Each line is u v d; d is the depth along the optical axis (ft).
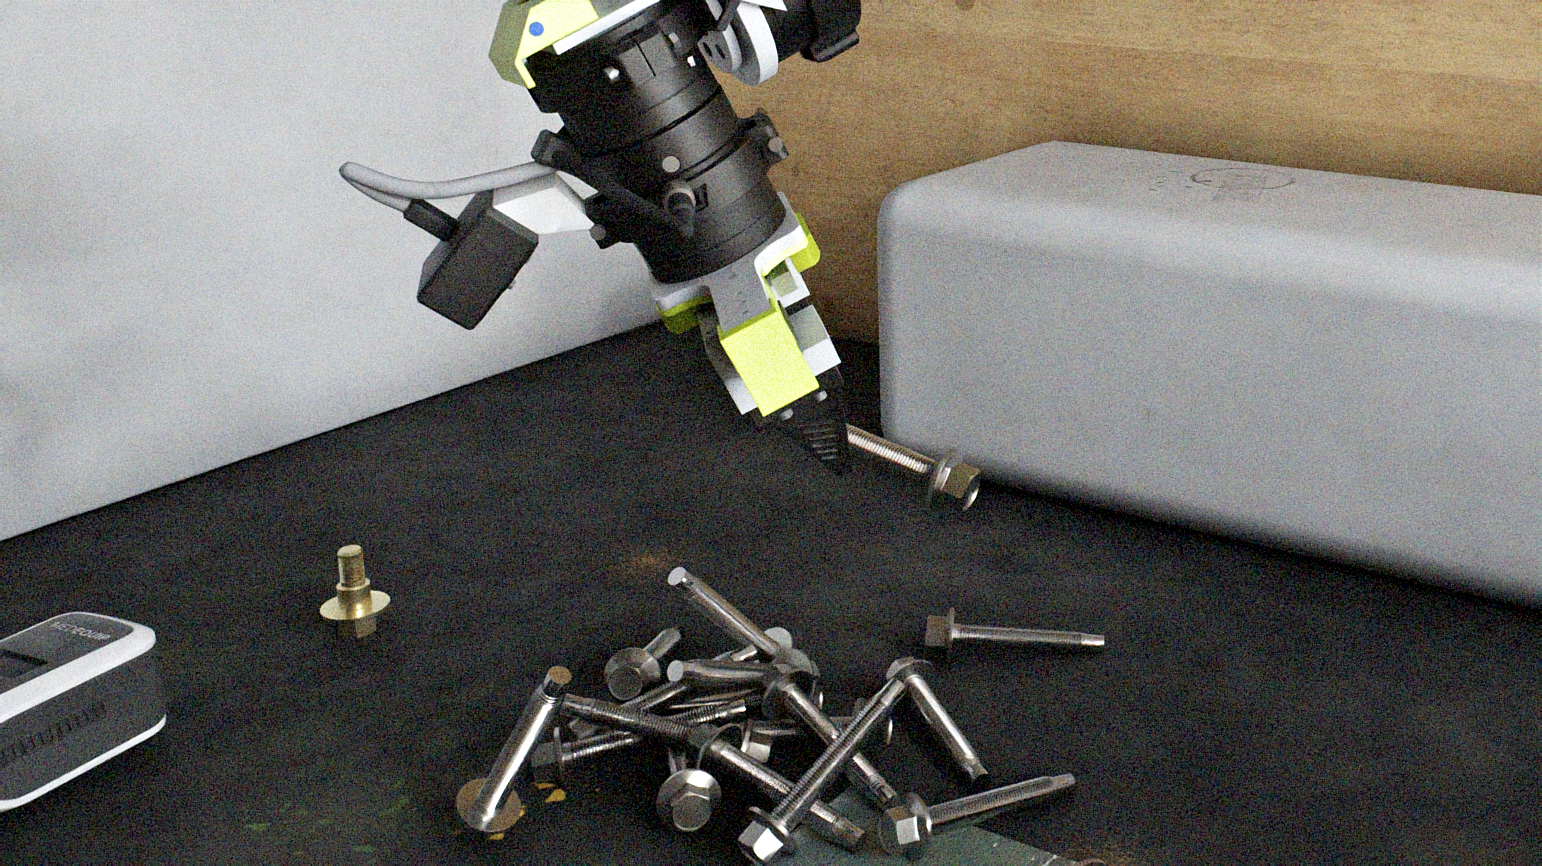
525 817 2.309
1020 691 2.674
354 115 3.746
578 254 4.393
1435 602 3.013
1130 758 2.482
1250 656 2.801
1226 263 3.089
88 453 3.301
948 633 2.732
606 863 2.209
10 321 3.141
